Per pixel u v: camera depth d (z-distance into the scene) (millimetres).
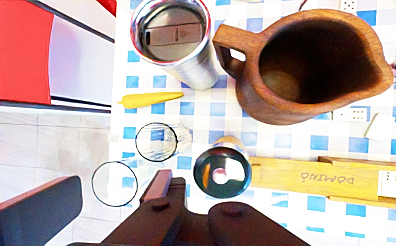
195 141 356
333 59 203
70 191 82
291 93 317
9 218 55
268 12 334
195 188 355
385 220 301
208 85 328
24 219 60
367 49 152
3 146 1361
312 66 259
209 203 350
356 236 308
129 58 381
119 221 1198
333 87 209
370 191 264
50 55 601
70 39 667
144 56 185
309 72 275
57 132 1283
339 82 198
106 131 1218
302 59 262
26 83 480
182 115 361
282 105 163
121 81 384
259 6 337
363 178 266
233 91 344
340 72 195
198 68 219
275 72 320
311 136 320
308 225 320
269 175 288
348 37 164
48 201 70
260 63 286
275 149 331
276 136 330
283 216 327
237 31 175
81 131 1250
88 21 740
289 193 326
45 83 517
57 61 625
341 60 190
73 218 83
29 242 61
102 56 825
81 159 1249
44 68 517
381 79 148
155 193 60
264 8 335
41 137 1306
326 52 206
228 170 169
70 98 696
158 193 60
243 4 342
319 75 254
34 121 1316
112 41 685
